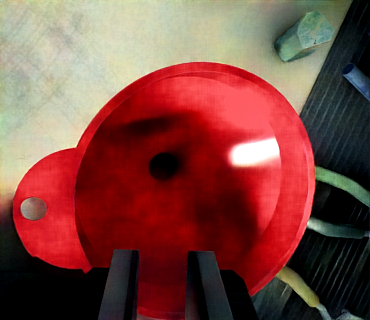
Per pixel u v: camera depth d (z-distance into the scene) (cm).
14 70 25.2
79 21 26.0
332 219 35.5
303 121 32.7
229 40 29.7
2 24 24.5
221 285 9.5
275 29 30.8
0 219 26.4
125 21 27.0
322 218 35.0
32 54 25.4
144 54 27.8
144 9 27.2
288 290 35.1
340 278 37.1
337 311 37.5
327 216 35.2
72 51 26.1
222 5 29.1
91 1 26.0
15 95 25.4
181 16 28.2
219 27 29.3
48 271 28.1
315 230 33.8
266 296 34.4
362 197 34.7
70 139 27.1
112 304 8.5
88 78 26.8
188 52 28.8
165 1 27.6
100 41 26.6
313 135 33.3
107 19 26.5
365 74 33.9
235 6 29.4
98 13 26.3
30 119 26.0
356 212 36.2
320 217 34.9
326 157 34.0
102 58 26.9
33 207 27.0
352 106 34.2
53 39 25.6
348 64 32.7
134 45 27.4
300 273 35.3
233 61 30.1
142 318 31.2
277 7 30.6
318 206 34.6
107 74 27.1
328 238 35.6
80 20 26.0
